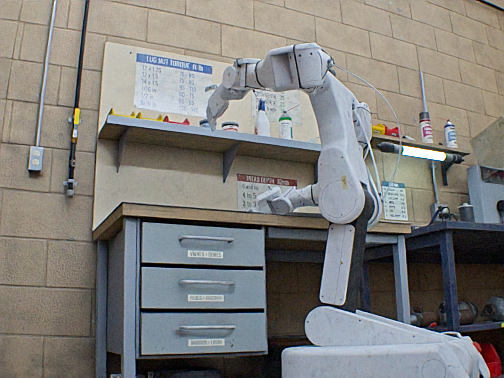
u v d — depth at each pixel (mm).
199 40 2767
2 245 2106
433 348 1359
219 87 1860
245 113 2751
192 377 1802
